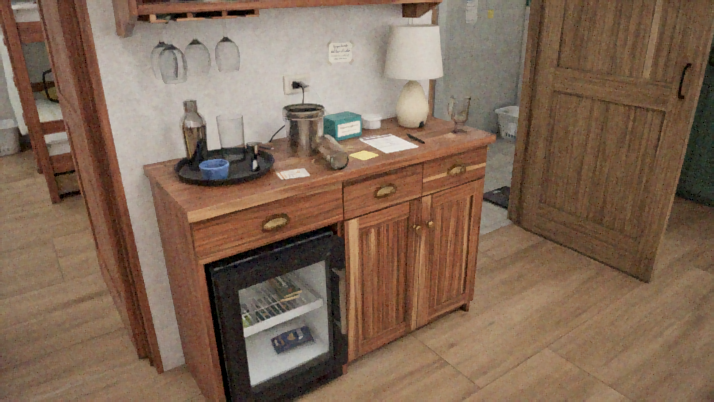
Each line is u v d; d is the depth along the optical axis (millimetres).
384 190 1721
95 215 2192
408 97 2018
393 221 1825
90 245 2974
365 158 1710
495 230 3099
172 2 1540
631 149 2435
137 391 1887
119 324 2269
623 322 2238
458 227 2070
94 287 2553
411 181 1812
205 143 1588
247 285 1488
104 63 1516
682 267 2661
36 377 1953
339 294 1655
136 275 1789
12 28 3087
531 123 2919
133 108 1607
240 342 1540
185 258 1531
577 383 1900
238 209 1412
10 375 1962
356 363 2025
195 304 1576
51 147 3488
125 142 1627
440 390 1882
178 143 1730
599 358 2025
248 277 1481
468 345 2116
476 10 4379
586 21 2463
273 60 1837
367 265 1830
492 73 4761
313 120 1687
